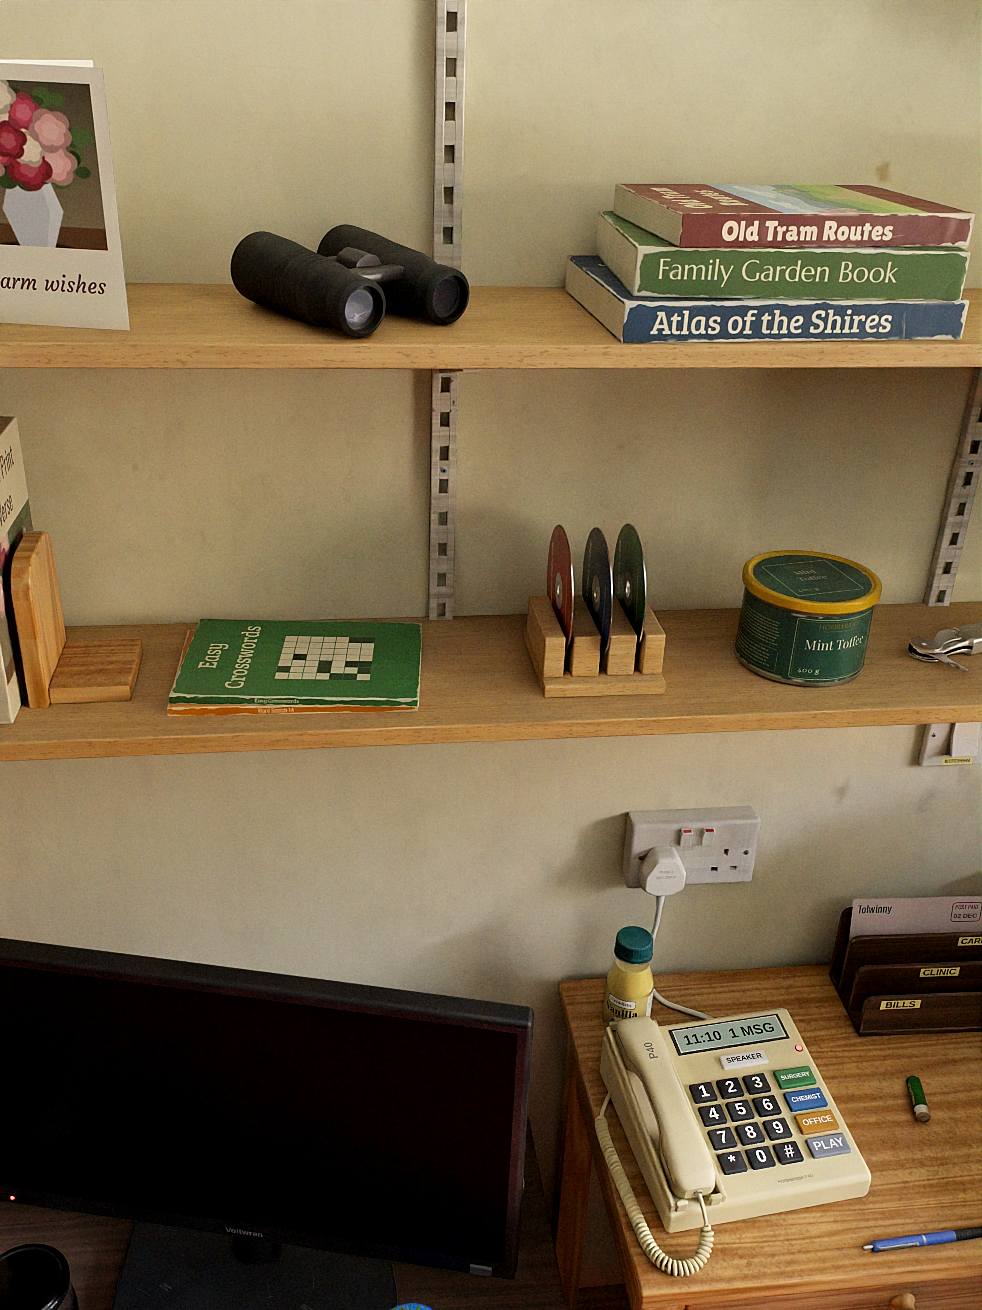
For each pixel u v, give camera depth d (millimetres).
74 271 875
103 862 1310
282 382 1099
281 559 1177
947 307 935
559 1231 1586
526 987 1471
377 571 1195
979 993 1369
